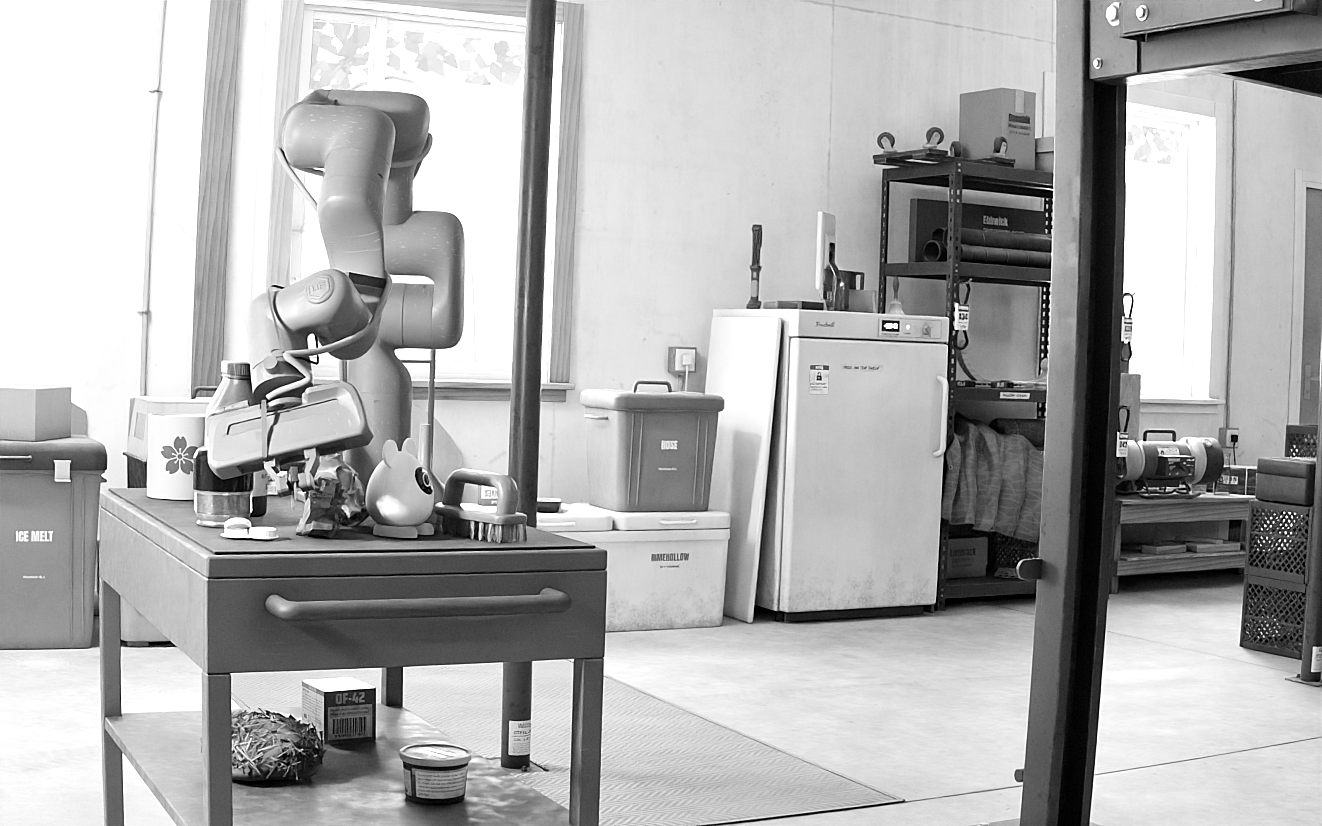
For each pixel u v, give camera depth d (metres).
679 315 7.011
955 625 6.598
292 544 2.019
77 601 5.331
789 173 7.212
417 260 2.420
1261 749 4.498
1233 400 8.488
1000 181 7.306
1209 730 4.747
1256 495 6.093
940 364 6.734
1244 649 6.123
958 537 7.262
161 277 6.047
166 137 6.023
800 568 6.489
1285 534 6.502
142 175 5.992
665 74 6.923
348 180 2.162
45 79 5.804
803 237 7.259
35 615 5.271
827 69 7.272
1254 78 3.480
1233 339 8.466
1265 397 8.599
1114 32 3.447
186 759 2.365
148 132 5.991
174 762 2.343
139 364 6.028
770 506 6.585
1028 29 7.762
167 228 6.047
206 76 6.047
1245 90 8.440
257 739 2.257
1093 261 3.639
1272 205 8.563
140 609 2.280
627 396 6.227
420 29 6.597
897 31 7.427
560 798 3.873
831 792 4.003
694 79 6.984
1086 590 3.684
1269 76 3.542
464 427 6.615
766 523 6.609
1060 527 3.581
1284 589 5.968
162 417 2.453
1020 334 7.818
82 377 5.934
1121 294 3.595
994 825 3.724
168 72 6.010
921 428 6.709
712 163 7.043
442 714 4.695
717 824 3.725
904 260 7.500
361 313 2.122
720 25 7.026
